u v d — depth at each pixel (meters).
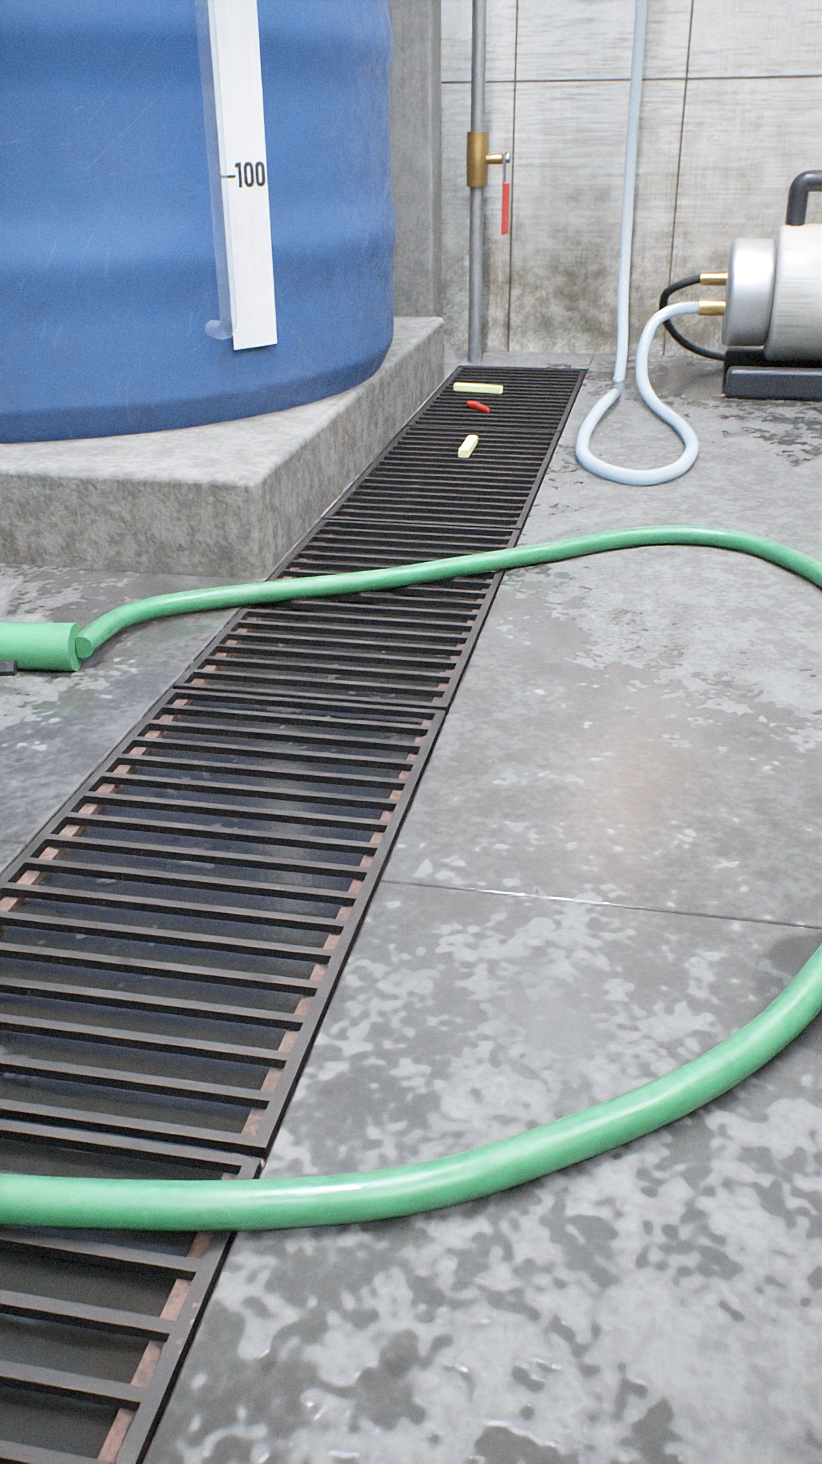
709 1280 0.424
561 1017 0.545
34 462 1.067
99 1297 0.433
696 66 1.785
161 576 1.065
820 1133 0.483
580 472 1.353
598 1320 0.410
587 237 1.916
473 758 0.763
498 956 0.585
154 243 1.079
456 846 0.672
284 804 0.736
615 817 0.698
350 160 1.215
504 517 1.245
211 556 1.054
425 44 1.718
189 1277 0.431
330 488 1.245
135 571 1.076
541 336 1.996
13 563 1.096
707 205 1.863
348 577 1.015
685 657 0.899
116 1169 0.484
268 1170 0.469
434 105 1.769
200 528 1.045
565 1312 0.413
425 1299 0.418
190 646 0.926
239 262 1.127
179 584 1.046
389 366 1.465
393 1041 0.532
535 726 0.801
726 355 1.797
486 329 2.008
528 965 0.579
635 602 0.999
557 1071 0.515
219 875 0.669
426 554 1.121
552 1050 0.527
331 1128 0.488
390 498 1.272
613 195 1.882
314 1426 0.378
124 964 0.583
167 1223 0.436
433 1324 0.409
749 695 0.840
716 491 1.281
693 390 1.732
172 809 0.719
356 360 1.302
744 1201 0.454
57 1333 0.420
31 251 1.045
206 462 1.062
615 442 1.471
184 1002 0.558
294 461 1.117
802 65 1.759
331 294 1.235
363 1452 0.371
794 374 1.647
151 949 0.610
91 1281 0.439
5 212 1.031
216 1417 0.381
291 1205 0.436
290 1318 0.412
